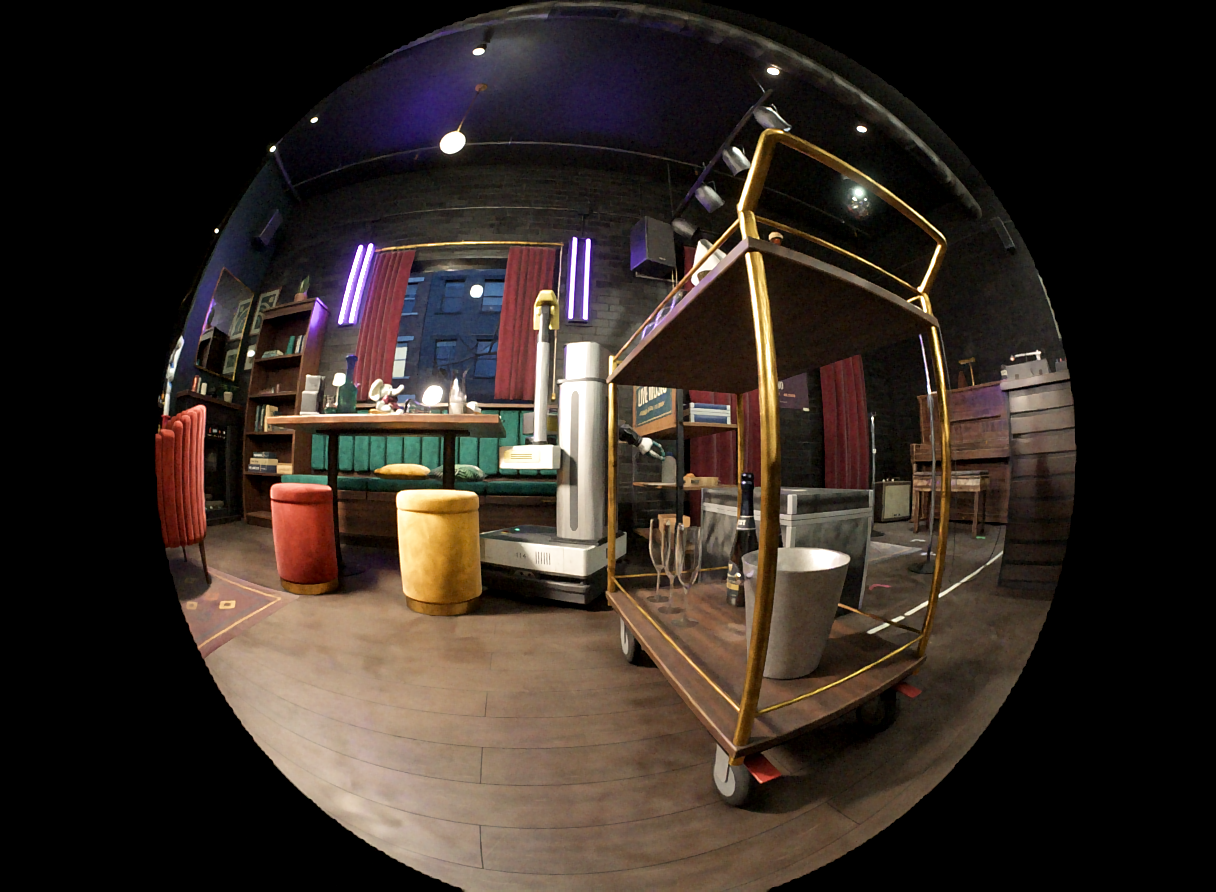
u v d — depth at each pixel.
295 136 1.196
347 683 0.649
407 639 1.003
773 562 0.377
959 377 2.773
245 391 2.392
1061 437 0.556
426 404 2.734
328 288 2.654
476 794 0.408
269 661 0.562
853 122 1.837
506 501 2.393
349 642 0.873
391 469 2.308
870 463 3.878
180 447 0.577
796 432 3.622
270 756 0.177
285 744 0.286
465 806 0.367
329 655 0.751
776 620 0.531
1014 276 1.599
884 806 0.227
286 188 2.042
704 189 2.389
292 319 2.535
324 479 2.106
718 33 1.035
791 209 3.653
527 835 0.325
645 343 0.778
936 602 0.463
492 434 1.972
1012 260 1.512
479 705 0.716
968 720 0.308
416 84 1.529
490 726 0.637
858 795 0.306
